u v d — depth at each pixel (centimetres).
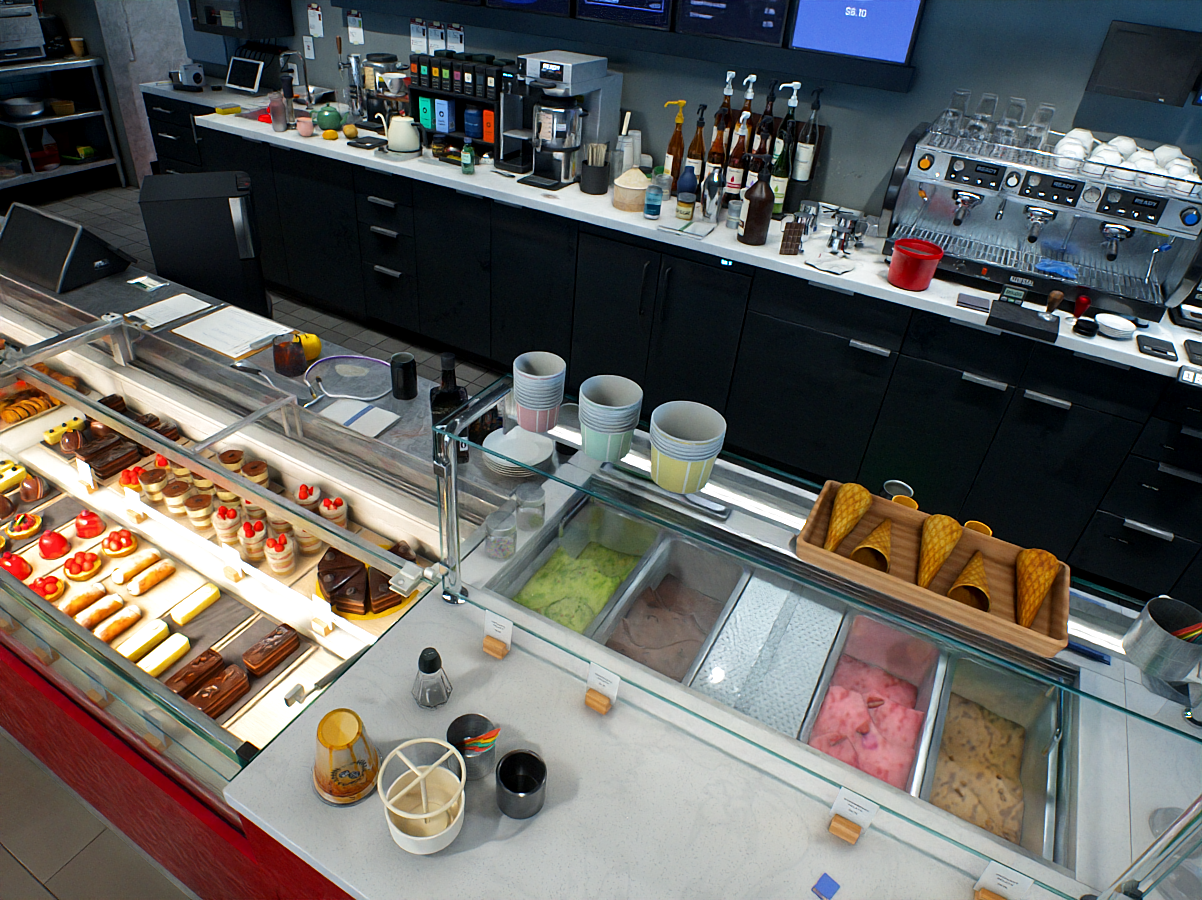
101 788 154.7
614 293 310.0
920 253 249.5
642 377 323.0
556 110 305.1
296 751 104.7
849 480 296.6
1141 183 231.6
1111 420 238.6
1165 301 237.2
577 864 94.8
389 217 351.8
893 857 98.2
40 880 166.4
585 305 320.0
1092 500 253.3
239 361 206.0
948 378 258.6
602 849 96.6
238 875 127.9
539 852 95.7
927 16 273.7
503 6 344.4
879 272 264.3
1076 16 252.3
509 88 317.5
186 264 260.3
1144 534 249.8
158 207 247.0
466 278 346.0
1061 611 82.5
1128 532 252.2
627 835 98.4
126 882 168.0
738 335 291.0
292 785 100.5
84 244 236.5
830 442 292.9
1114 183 228.4
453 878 92.3
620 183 296.1
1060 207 238.2
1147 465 239.4
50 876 167.4
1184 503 239.0
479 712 112.2
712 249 276.4
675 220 290.6
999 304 247.4
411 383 194.3
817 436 294.5
